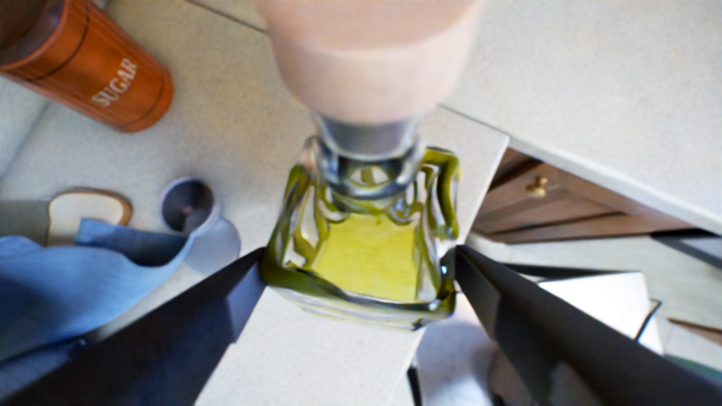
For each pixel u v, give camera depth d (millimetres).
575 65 387
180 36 424
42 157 412
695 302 753
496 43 397
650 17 390
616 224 528
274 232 121
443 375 535
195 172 397
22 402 54
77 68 296
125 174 402
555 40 393
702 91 374
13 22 251
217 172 396
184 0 433
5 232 401
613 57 386
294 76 51
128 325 76
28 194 406
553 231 711
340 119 54
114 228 377
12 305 382
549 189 536
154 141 406
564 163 389
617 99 379
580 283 542
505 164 549
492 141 381
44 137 415
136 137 408
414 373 979
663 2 391
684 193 360
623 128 374
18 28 250
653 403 51
